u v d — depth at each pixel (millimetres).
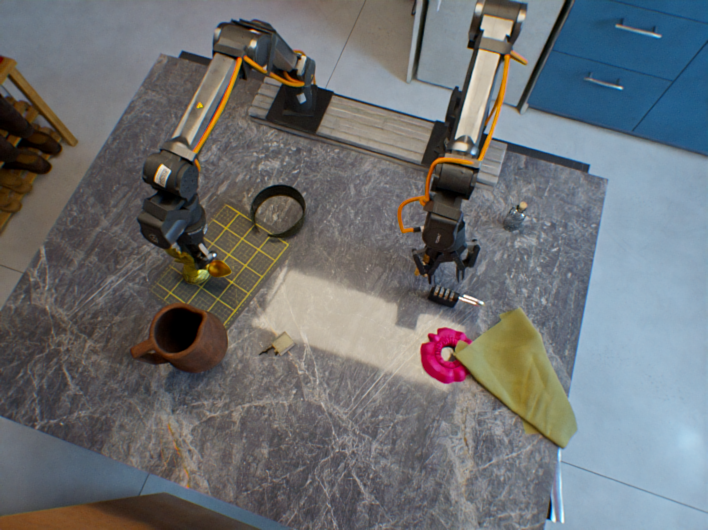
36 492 1722
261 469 1017
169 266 1172
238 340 1112
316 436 1041
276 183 1257
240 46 868
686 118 2004
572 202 1243
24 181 2075
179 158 814
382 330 1123
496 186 1258
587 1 1710
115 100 2319
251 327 1123
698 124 2011
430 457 1028
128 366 1090
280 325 1125
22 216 2101
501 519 987
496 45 825
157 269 1172
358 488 1006
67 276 1164
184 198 847
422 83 2366
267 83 1327
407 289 1158
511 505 996
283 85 1309
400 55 2426
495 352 1105
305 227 1214
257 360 1097
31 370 1086
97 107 2304
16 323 1123
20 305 1138
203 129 839
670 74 1853
